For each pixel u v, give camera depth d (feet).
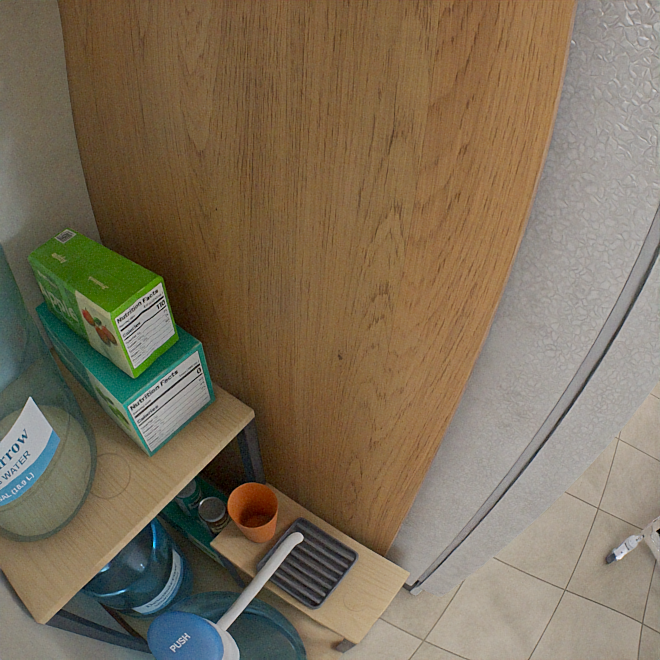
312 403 1.976
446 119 0.908
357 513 2.437
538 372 1.305
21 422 1.240
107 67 1.458
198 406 2.055
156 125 1.498
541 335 1.226
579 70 0.745
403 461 1.820
